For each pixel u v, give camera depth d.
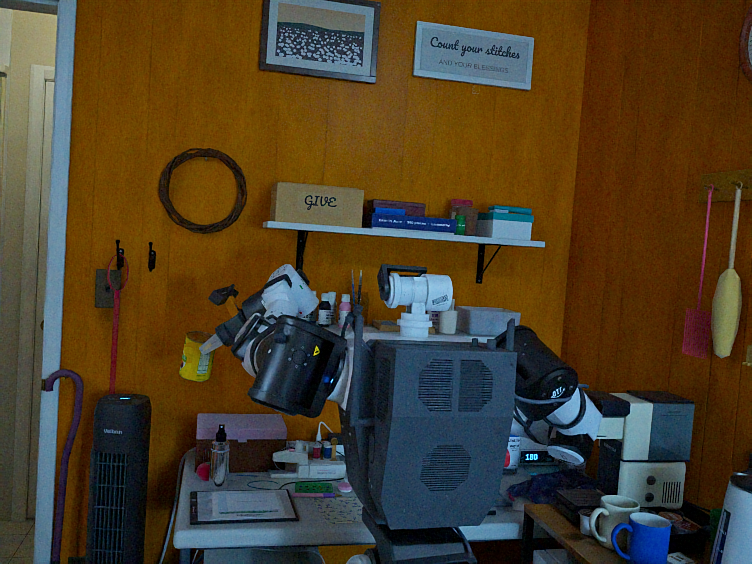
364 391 1.130
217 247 2.124
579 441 1.380
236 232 2.134
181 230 2.097
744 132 1.611
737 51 1.648
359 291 2.140
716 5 1.728
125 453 1.867
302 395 1.137
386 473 1.049
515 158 2.317
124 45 2.027
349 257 2.217
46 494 2.053
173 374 2.121
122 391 2.092
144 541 1.998
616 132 2.138
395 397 1.025
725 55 1.687
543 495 1.892
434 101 2.243
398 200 2.239
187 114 2.078
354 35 2.153
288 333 1.138
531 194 2.339
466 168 2.282
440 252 2.282
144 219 2.072
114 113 2.033
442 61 2.219
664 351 1.851
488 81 2.255
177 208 2.091
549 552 1.683
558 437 1.412
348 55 2.153
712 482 1.648
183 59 2.065
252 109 2.119
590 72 2.314
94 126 2.024
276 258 2.166
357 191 2.007
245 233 2.140
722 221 1.665
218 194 2.114
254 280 2.156
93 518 1.880
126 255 2.068
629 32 2.099
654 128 1.950
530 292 2.362
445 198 2.273
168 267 2.097
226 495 1.758
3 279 3.170
